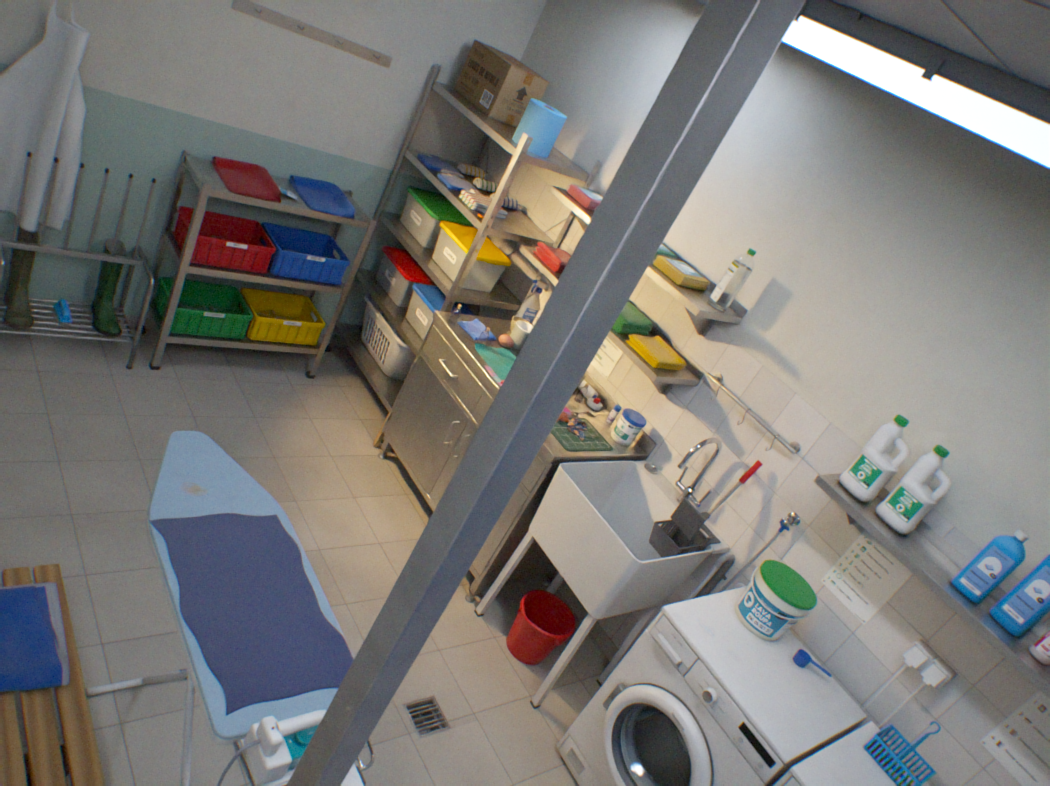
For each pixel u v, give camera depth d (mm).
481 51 3885
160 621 2720
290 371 4376
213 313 3847
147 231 3761
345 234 4362
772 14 725
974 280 2533
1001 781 2422
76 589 2674
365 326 4560
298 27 3533
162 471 2050
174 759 2359
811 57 2986
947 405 2579
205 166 3603
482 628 3406
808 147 2981
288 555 2007
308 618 1871
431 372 3725
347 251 4441
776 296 3056
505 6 4007
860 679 2756
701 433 3290
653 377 3112
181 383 3849
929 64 1451
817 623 2881
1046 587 2219
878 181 2777
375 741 2717
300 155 3928
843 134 2880
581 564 2973
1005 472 2446
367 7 3643
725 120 781
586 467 3205
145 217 3510
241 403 3936
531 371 914
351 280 4129
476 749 2879
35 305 3595
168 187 3681
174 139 3559
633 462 3386
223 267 3735
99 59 3205
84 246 3648
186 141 3593
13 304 3415
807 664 2771
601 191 3767
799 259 2990
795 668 2717
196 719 2491
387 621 1118
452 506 1016
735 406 3173
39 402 3310
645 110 3584
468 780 2758
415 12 3778
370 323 4506
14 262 3383
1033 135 1328
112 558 2841
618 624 3584
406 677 3003
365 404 4449
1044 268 2390
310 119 3838
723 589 3117
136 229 3726
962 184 2572
